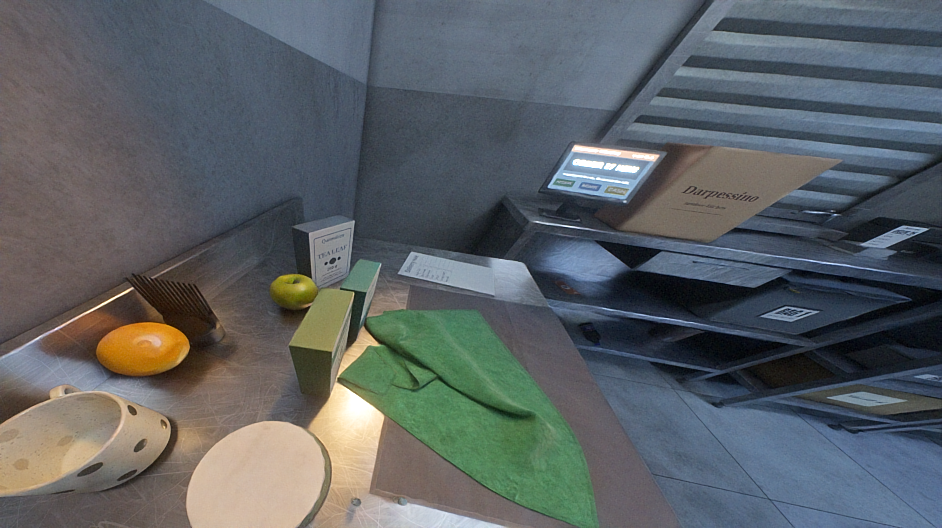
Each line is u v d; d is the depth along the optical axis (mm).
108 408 228
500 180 1065
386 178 1152
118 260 282
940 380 891
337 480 227
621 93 795
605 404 314
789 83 701
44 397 232
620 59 741
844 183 844
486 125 926
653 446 1068
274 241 554
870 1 587
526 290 532
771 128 776
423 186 1148
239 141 400
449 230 1302
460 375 318
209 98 327
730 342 1418
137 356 244
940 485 1044
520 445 255
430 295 482
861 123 734
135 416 197
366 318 389
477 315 441
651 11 666
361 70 804
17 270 209
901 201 870
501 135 941
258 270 500
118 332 247
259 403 278
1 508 192
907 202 869
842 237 940
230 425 257
